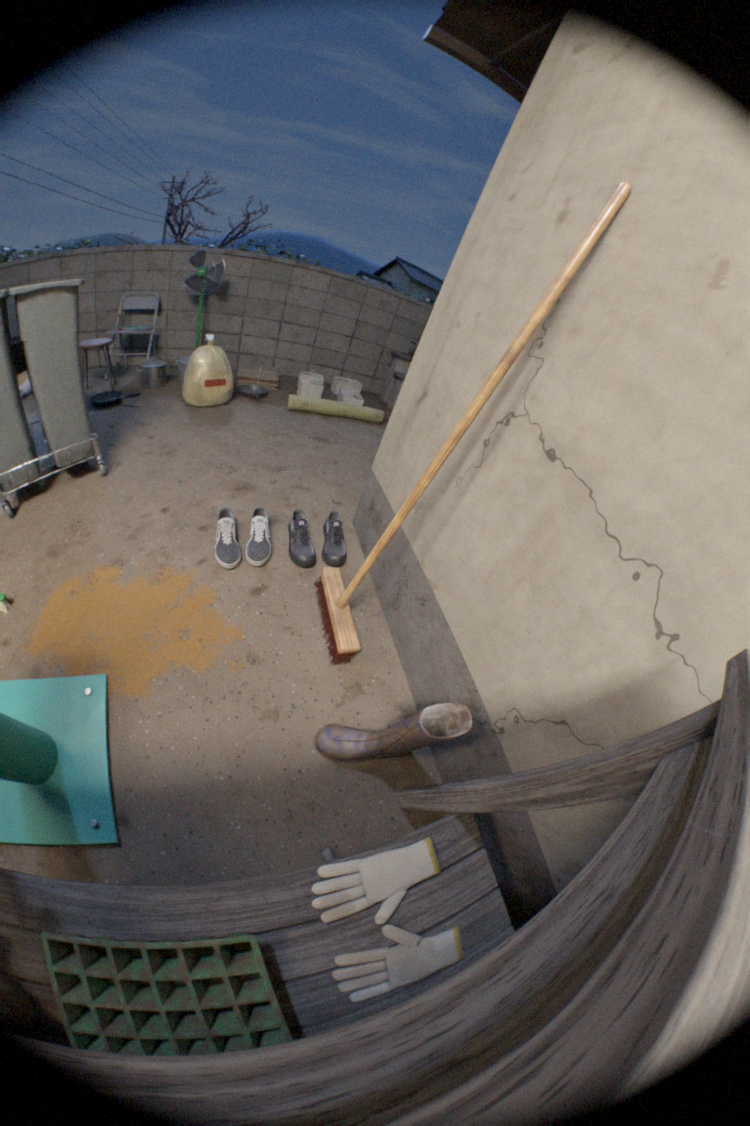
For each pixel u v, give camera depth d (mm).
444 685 721
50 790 335
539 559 473
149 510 1014
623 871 69
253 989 137
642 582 302
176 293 1767
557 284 297
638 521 306
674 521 258
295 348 2602
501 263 442
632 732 287
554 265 332
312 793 594
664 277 177
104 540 848
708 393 186
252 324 2271
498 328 499
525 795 299
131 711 564
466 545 657
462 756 632
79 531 824
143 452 1245
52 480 914
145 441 1313
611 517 345
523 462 495
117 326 1609
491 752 546
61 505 857
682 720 169
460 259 557
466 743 624
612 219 195
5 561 610
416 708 840
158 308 1804
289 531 1158
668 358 221
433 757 743
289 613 934
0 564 593
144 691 611
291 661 825
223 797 520
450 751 677
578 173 189
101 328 1682
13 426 564
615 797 191
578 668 390
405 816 607
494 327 509
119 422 1370
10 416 534
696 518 229
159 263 1480
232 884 262
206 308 1991
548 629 451
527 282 399
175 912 199
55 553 728
